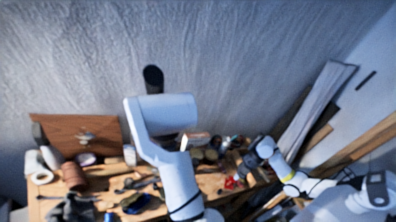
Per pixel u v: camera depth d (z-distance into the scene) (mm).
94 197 707
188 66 736
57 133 701
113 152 881
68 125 702
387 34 989
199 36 657
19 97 574
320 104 1199
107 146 844
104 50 569
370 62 1073
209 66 780
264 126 1448
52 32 483
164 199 745
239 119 1207
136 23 546
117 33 546
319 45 957
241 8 637
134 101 266
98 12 491
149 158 283
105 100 704
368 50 1068
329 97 1175
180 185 301
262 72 943
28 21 448
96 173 732
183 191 303
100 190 738
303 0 713
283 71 1006
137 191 739
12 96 564
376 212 487
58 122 678
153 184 801
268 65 920
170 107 282
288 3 696
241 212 2036
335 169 1327
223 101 998
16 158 743
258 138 752
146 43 600
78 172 679
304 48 929
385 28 990
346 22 906
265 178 1083
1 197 697
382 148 1113
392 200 370
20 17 438
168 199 312
